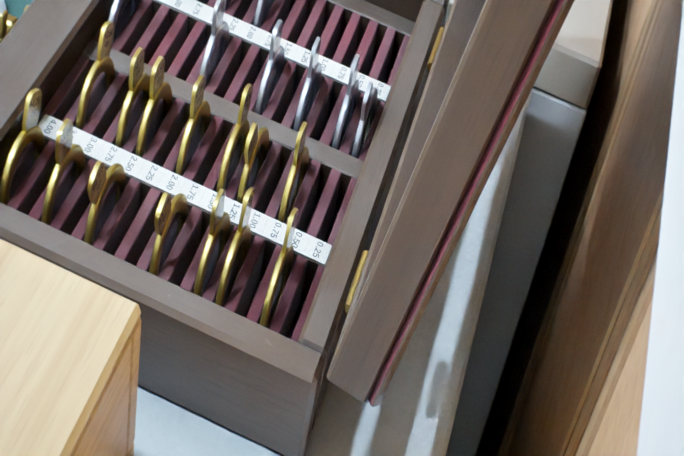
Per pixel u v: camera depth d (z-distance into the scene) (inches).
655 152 18.03
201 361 18.00
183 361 18.13
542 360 27.28
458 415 32.65
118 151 20.44
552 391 23.48
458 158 14.41
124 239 19.26
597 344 18.82
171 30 22.83
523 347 34.05
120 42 22.31
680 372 5.48
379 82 23.06
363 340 16.61
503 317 30.22
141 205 19.83
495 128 14.09
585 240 24.83
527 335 33.75
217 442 18.52
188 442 18.41
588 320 20.77
